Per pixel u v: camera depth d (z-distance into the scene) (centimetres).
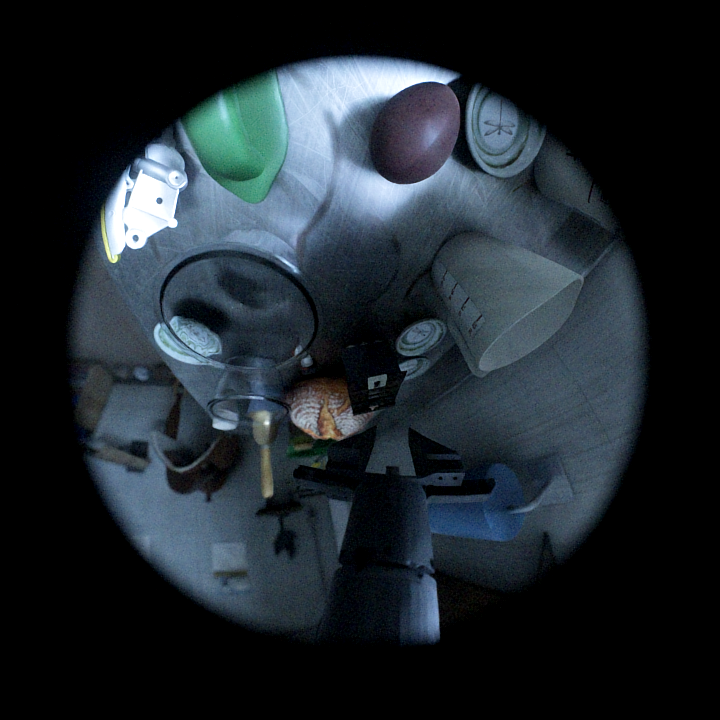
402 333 28.9
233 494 125.4
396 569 5.9
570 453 18.3
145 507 86.3
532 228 18.4
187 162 8.2
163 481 105.3
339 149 10.7
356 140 10.3
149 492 94.5
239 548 101.0
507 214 16.7
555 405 21.6
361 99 7.9
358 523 8.9
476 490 11.7
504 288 12.8
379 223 16.7
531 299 11.0
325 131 9.5
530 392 25.8
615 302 13.7
